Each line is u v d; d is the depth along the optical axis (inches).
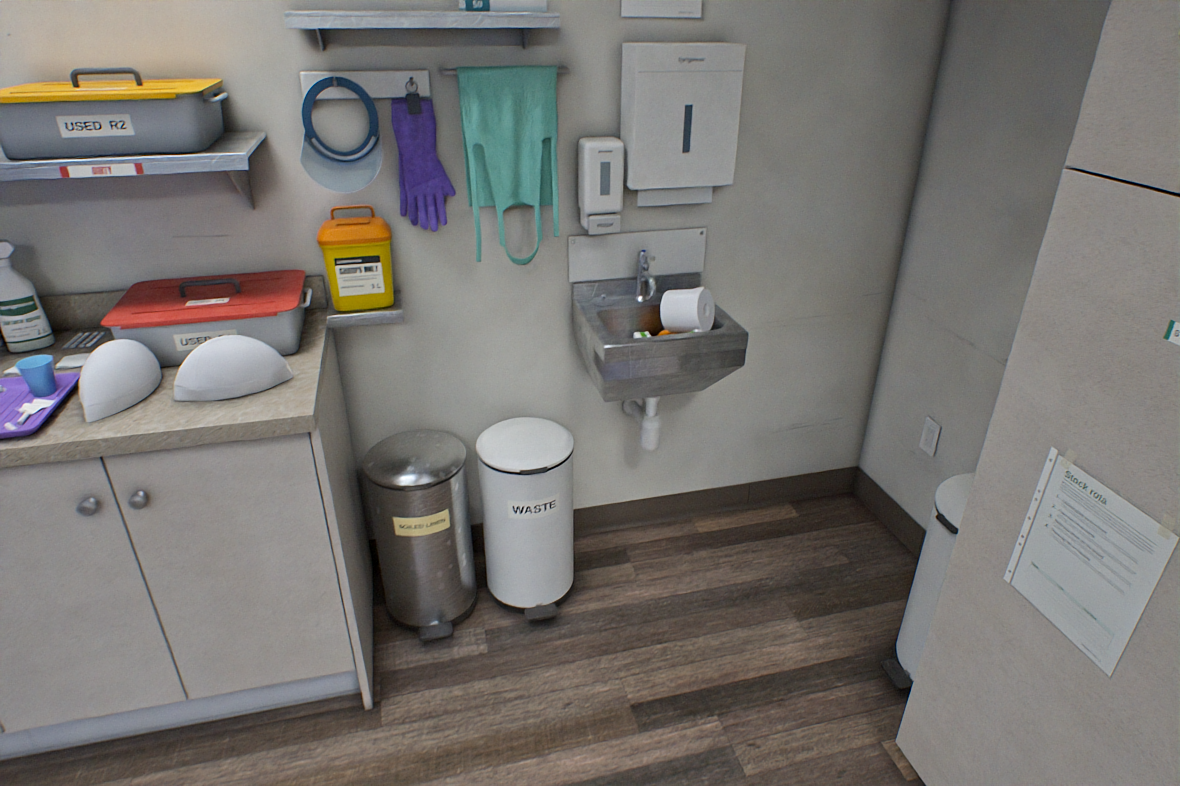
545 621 87.51
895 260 95.48
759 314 93.87
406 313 82.01
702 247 87.37
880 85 84.18
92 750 71.56
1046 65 71.07
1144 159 39.68
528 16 66.34
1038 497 49.22
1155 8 38.13
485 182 75.41
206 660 68.33
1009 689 53.82
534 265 83.31
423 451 79.55
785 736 73.85
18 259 69.80
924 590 75.29
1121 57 40.25
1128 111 40.24
